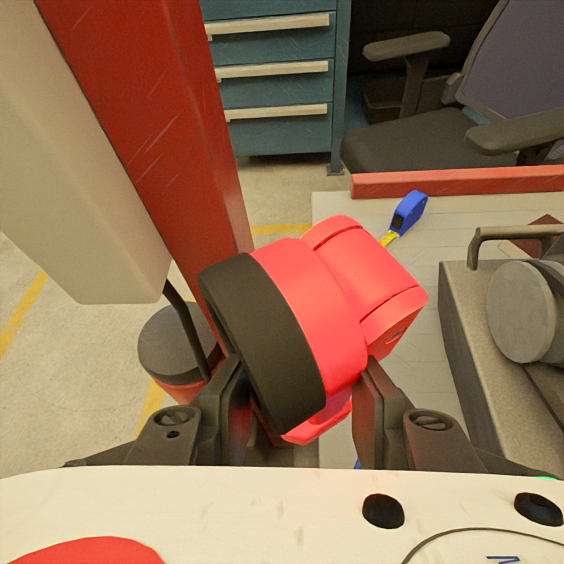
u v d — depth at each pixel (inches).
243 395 4.27
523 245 20.03
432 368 16.92
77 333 49.76
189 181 8.77
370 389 3.57
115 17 5.95
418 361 17.18
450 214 23.41
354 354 3.89
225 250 10.95
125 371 45.49
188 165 8.38
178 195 9.16
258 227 60.52
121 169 8.47
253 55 51.40
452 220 23.05
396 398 3.24
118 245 8.35
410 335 18.11
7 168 6.49
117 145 7.99
